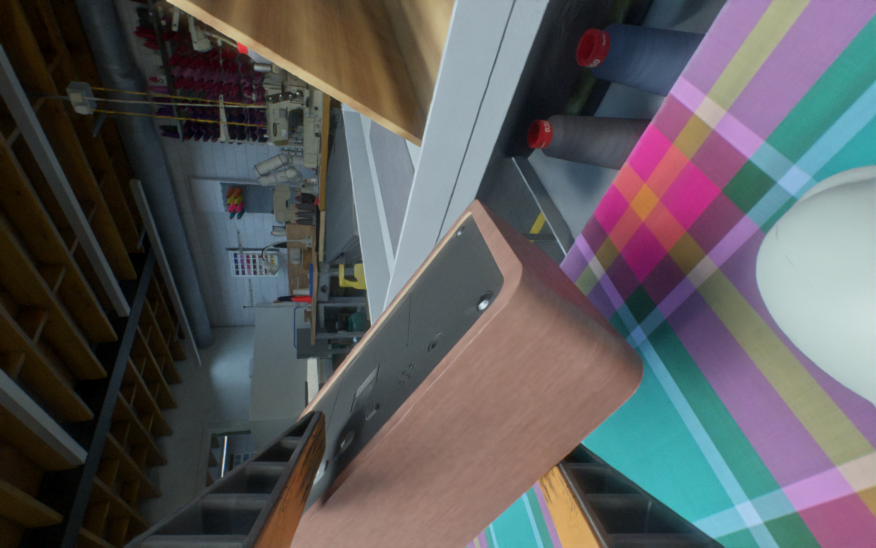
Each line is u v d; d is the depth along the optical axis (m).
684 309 0.190
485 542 0.397
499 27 0.222
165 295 5.612
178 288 5.316
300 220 3.332
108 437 3.676
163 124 4.127
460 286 0.132
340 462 0.127
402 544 0.120
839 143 0.135
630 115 0.539
